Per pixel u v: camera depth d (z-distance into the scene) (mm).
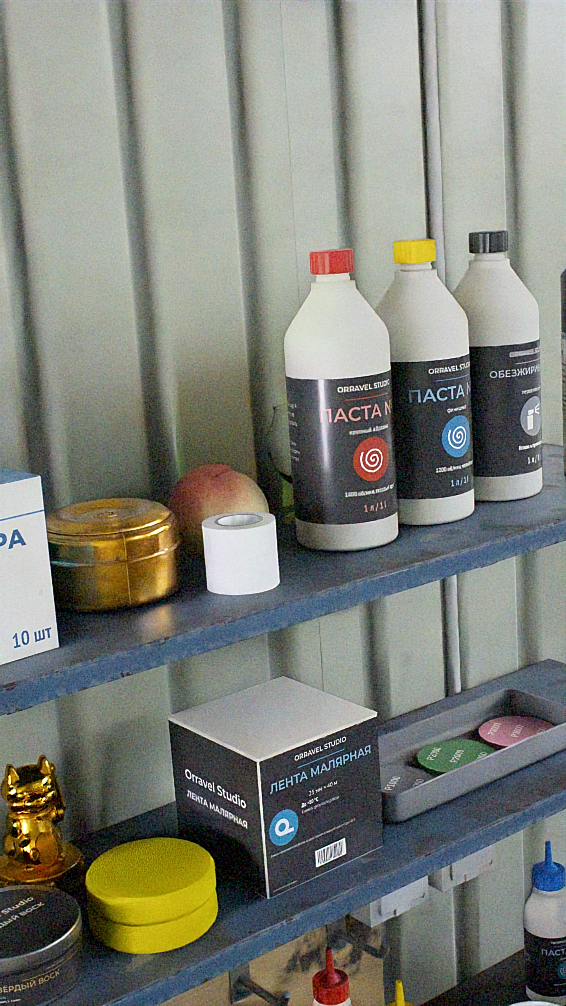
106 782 1207
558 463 1377
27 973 931
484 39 1353
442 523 1170
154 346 1183
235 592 1010
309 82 1229
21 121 1071
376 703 1409
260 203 1222
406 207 1323
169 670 1244
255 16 1186
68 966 954
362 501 1092
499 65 1371
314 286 1085
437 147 1340
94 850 1162
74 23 1082
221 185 1189
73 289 1116
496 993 1512
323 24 1230
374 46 1270
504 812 1180
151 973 974
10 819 1082
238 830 1077
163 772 1244
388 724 1386
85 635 941
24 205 1087
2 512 877
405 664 1414
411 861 1108
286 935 1035
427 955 1501
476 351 1205
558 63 1422
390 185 1306
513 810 1183
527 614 1533
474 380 1212
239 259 1218
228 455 1236
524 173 1419
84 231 1114
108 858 1055
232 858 1093
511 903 1576
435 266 1366
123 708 1207
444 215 1361
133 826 1201
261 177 1217
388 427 1098
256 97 1201
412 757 1294
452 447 1156
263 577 1011
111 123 1115
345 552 1104
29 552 894
